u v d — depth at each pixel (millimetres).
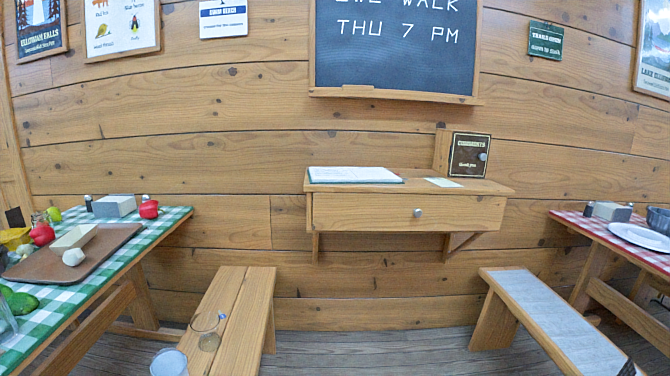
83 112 1076
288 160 1134
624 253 737
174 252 1305
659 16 767
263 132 1097
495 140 1066
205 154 1134
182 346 777
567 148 1054
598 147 1039
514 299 955
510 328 1169
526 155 1079
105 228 926
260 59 999
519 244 1232
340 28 940
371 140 1094
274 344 1252
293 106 1059
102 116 1083
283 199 1192
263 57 996
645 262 647
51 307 497
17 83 1021
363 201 842
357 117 1065
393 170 1074
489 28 911
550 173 1100
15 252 718
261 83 1031
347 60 981
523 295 973
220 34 956
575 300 1171
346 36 950
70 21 932
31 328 428
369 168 1020
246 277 1169
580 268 1275
